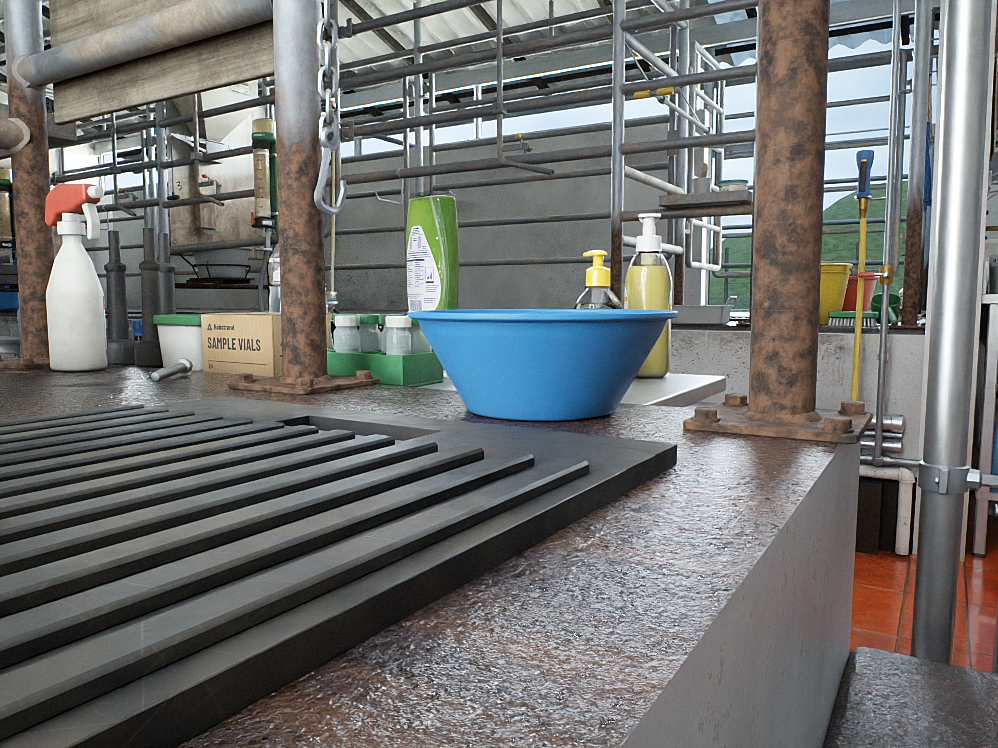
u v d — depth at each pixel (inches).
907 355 94.62
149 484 12.71
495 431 18.33
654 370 38.18
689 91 143.49
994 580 86.93
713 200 105.17
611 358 21.72
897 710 19.88
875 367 96.67
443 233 36.85
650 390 33.49
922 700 20.37
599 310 28.15
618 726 6.47
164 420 18.57
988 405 92.90
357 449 15.38
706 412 21.09
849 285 113.27
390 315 36.38
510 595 9.36
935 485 23.31
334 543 9.93
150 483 12.72
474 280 202.64
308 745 6.19
